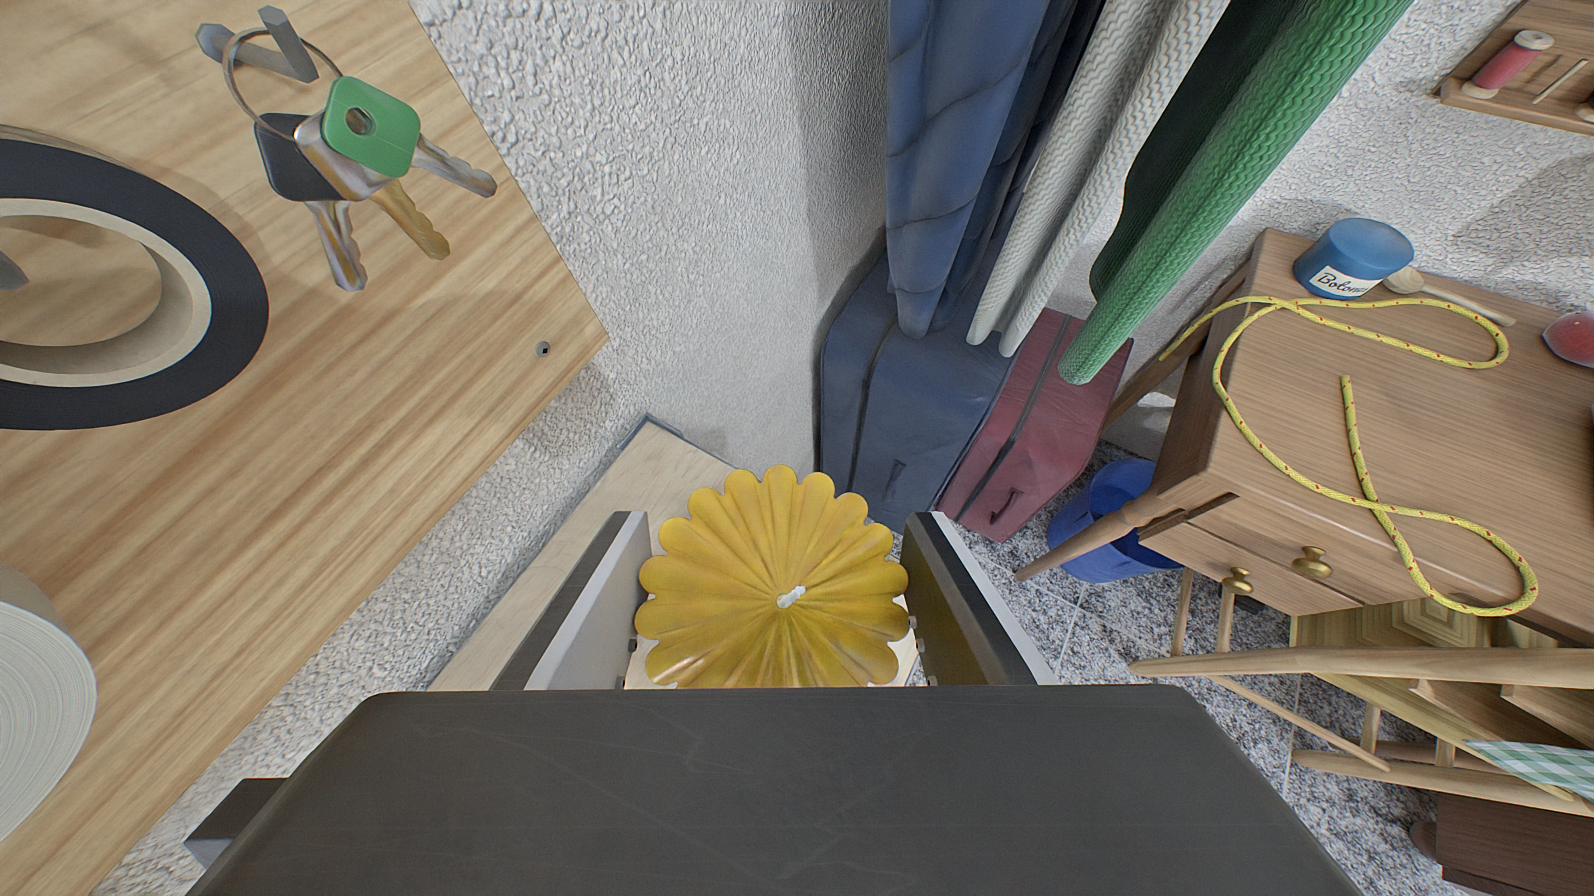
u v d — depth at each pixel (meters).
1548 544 0.514
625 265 0.347
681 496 0.392
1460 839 0.876
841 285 0.775
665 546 0.110
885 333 0.711
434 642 0.349
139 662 0.181
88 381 0.113
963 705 0.053
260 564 0.201
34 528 0.145
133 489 0.159
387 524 0.243
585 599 0.084
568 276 0.271
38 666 0.118
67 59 0.117
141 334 0.126
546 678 0.068
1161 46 0.262
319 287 0.178
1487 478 0.549
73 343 0.136
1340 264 0.637
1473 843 0.858
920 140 0.382
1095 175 0.328
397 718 0.050
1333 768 0.952
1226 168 0.295
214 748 0.218
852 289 0.834
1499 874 0.812
